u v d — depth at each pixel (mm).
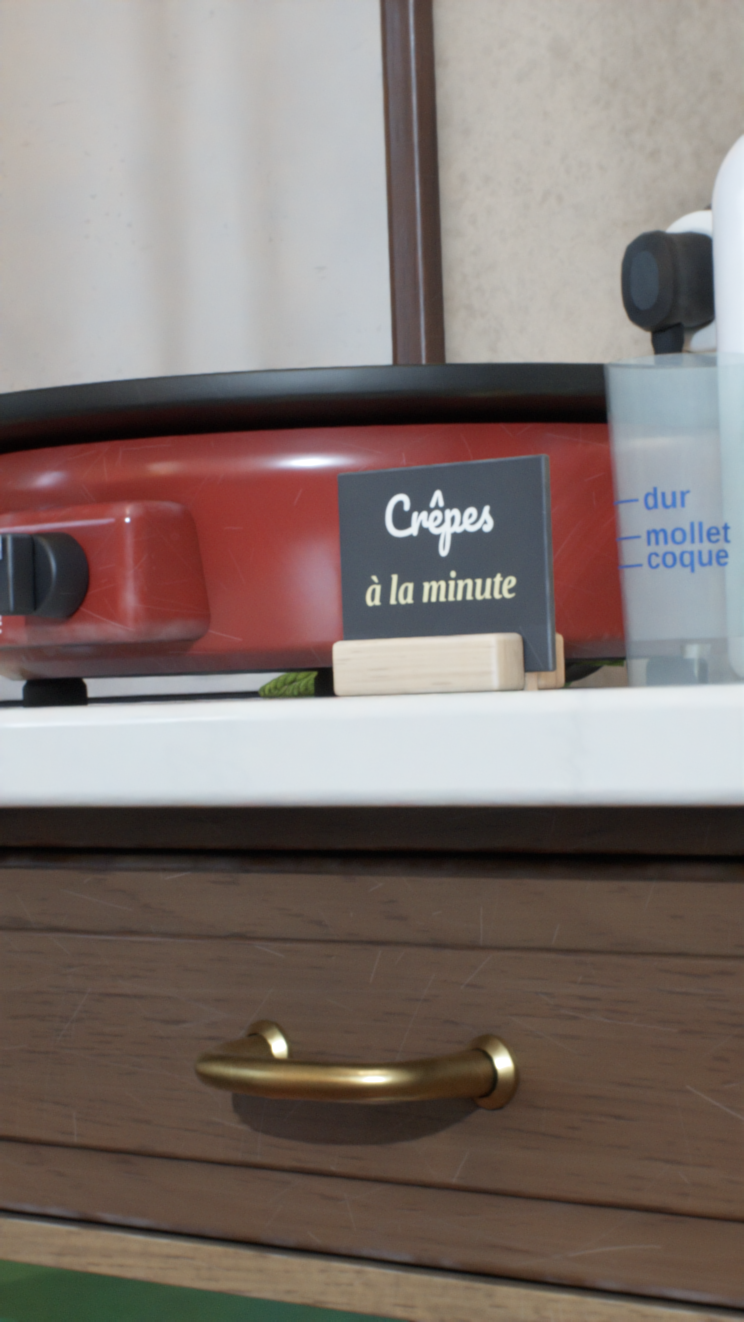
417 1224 944
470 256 1629
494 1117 917
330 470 1063
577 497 1082
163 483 1077
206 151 3069
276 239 2999
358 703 882
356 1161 955
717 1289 868
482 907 924
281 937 981
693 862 875
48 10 3217
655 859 894
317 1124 966
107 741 951
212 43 3063
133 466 1082
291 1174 980
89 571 1066
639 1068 880
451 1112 928
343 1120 959
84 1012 1039
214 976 996
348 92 2940
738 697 790
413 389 1051
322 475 1063
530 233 1601
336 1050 960
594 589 1090
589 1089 892
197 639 1082
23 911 1066
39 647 1103
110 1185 1038
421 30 1637
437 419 1080
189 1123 1006
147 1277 1027
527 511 910
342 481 953
